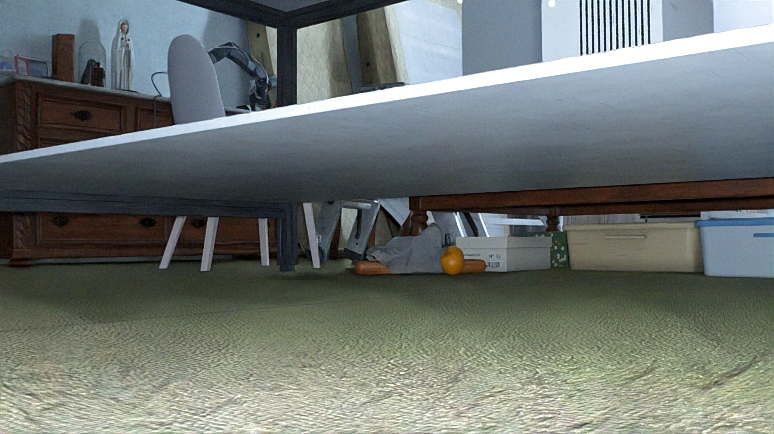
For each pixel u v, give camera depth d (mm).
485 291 1431
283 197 2176
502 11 3690
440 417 405
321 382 509
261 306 1125
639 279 1832
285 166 1296
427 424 390
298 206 4365
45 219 3275
